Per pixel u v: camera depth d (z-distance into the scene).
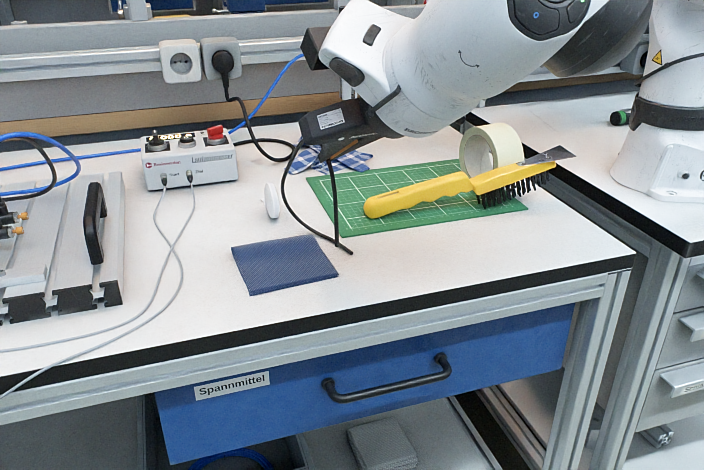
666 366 1.010
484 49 0.387
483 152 0.994
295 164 1.055
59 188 0.912
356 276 0.749
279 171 1.049
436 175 1.023
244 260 0.774
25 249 0.749
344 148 0.658
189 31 1.167
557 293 0.803
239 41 1.161
